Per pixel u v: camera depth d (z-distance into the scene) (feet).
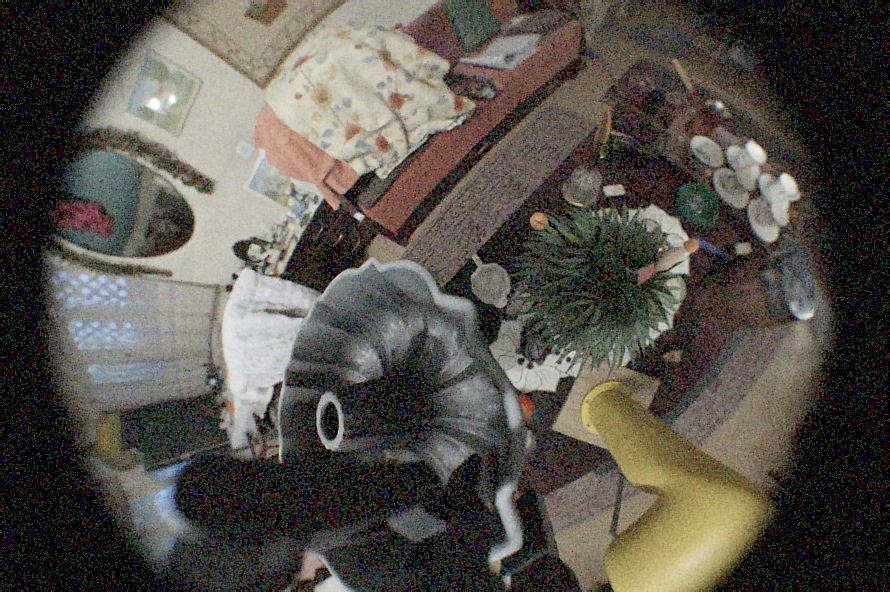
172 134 1.017
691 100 1.467
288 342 1.990
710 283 0.612
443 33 1.849
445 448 0.467
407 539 0.297
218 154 1.737
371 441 0.363
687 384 0.705
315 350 0.657
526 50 1.743
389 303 0.667
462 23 1.751
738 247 0.550
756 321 0.331
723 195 0.578
